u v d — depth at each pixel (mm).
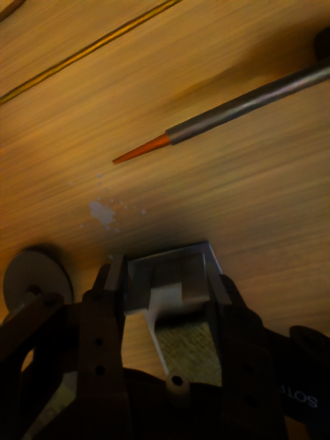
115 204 159
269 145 135
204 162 145
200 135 146
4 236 183
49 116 176
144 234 153
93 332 82
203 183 144
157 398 69
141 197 154
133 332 153
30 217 177
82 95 169
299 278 130
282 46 135
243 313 95
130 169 157
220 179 142
